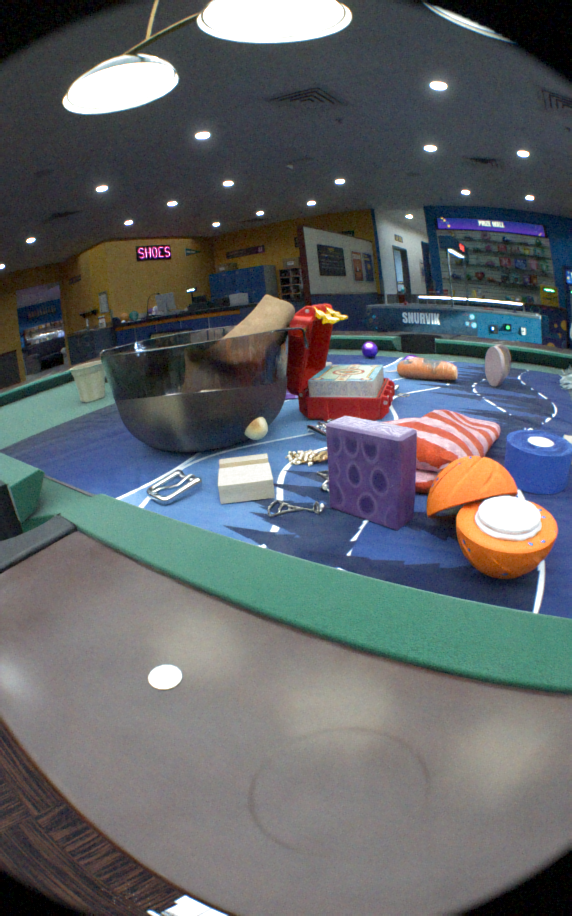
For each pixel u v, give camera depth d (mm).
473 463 265
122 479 456
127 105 848
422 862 57
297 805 90
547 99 1131
